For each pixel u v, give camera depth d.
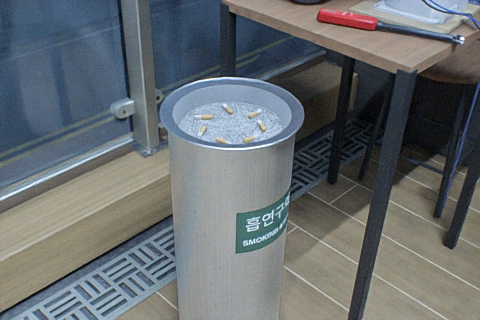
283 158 1.002
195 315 1.211
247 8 1.125
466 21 1.089
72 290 1.460
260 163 0.967
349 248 1.609
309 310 1.425
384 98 1.690
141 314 1.404
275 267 1.161
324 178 1.875
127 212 1.537
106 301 1.433
